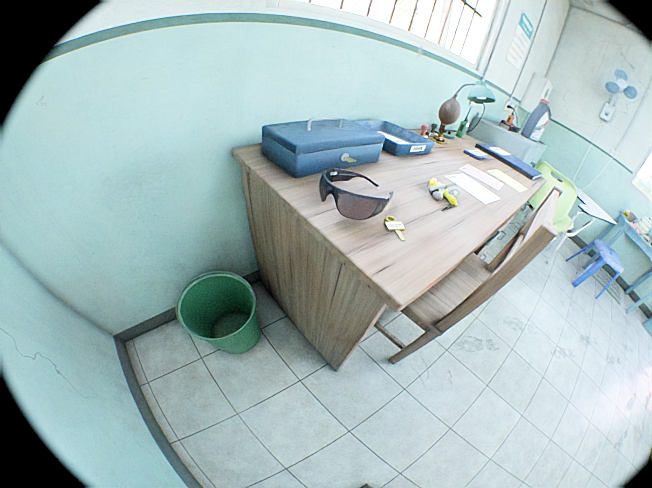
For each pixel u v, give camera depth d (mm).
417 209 473
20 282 212
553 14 681
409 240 399
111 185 387
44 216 260
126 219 478
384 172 571
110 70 198
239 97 472
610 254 1298
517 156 1161
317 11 377
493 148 1010
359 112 759
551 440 635
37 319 241
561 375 931
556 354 1039
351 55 542
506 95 1292
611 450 461
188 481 363
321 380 847
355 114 757
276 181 466
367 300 407
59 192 273
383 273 338
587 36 761
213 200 662
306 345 948
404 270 349
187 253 724
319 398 790
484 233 459
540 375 936
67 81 136
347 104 701
